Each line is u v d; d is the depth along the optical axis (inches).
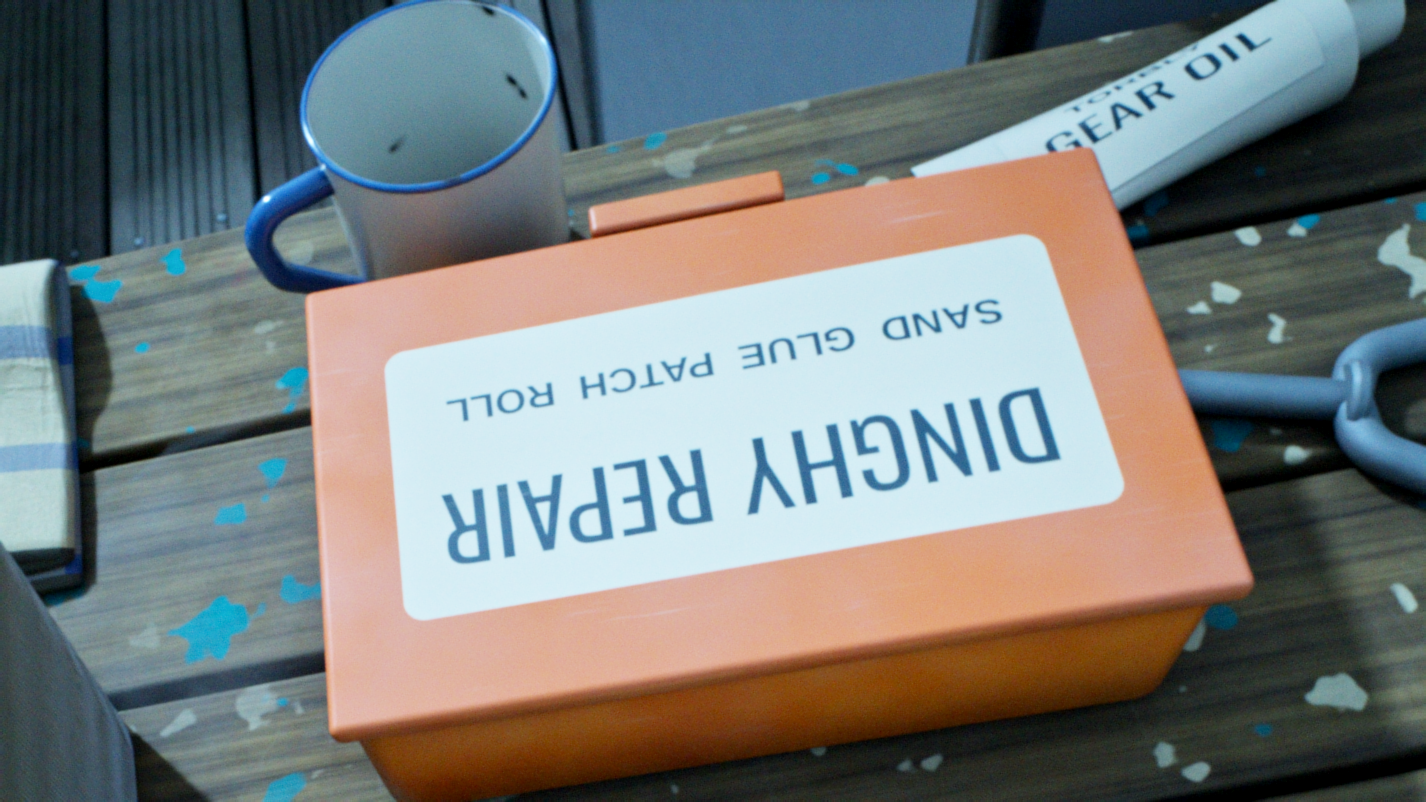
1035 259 15.30
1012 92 19.75
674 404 15.28
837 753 16.31
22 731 13.56
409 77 18.56
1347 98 18.85
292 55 52.05
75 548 18.99
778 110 20.26
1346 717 15.58
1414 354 16.82
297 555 18.54
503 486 15.21
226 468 19.27
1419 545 16.23
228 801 17.28
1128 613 13.70
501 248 17.63
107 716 16.65
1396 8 17.87
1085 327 14.86
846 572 14.17
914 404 14.81
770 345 15.39
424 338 16.16
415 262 17.66
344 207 17.47
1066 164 15.74
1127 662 14.90
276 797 17.20
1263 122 18.03
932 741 16.20
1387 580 16.12
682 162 20.15
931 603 13.90
